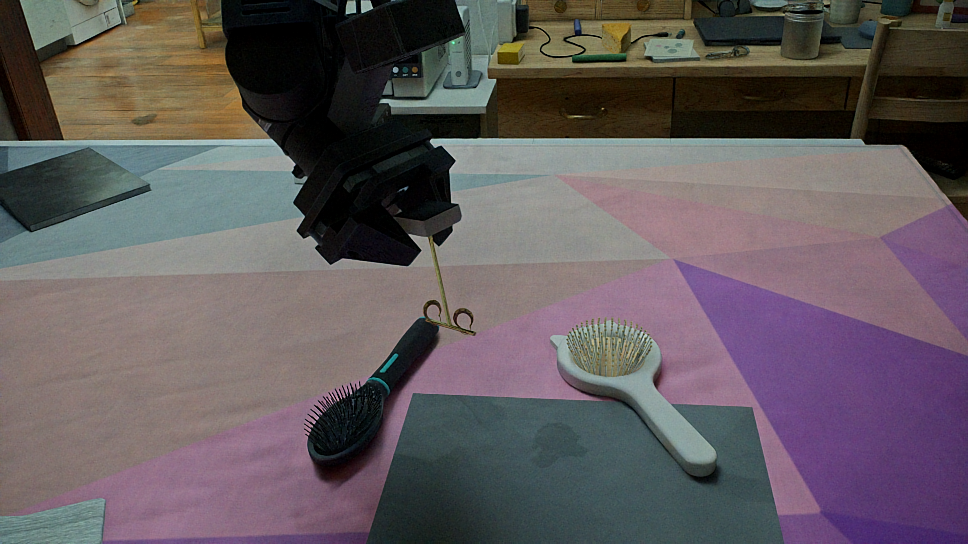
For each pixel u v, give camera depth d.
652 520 0.600
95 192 1.154
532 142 1.263
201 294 0.915
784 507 0.604
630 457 0.658
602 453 0.663
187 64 4.910
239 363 0.797
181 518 0.626
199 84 4.536
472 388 0.745
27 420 0.738
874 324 0.797
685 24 2.170
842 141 1.205
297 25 0.517
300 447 0.689
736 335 0.794
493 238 0.993
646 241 0.966
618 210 1.040
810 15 1.798
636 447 0.667
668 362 0.763
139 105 4.269
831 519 0.592
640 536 0.588
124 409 0.745
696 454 0.634
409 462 0.666
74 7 5.405
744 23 2.071
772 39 1.946
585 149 1.220
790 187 1.072
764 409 0.699
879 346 0.767
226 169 1.227
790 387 0.722
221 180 1.192
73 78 4.790
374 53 0.490
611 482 0.635
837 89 1.866
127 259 0.996
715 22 2.093
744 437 0.670
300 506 0.631
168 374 0.788
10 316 0.895
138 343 0.837
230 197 1.138
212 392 0.760
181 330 0.853
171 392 0.763
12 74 2.840
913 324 0.794
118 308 0.898
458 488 0.638
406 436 0.694
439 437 0.690
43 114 3.007
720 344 0.783
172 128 3.928
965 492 0.606
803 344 0.776
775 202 1.037
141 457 0.688
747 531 0.586
